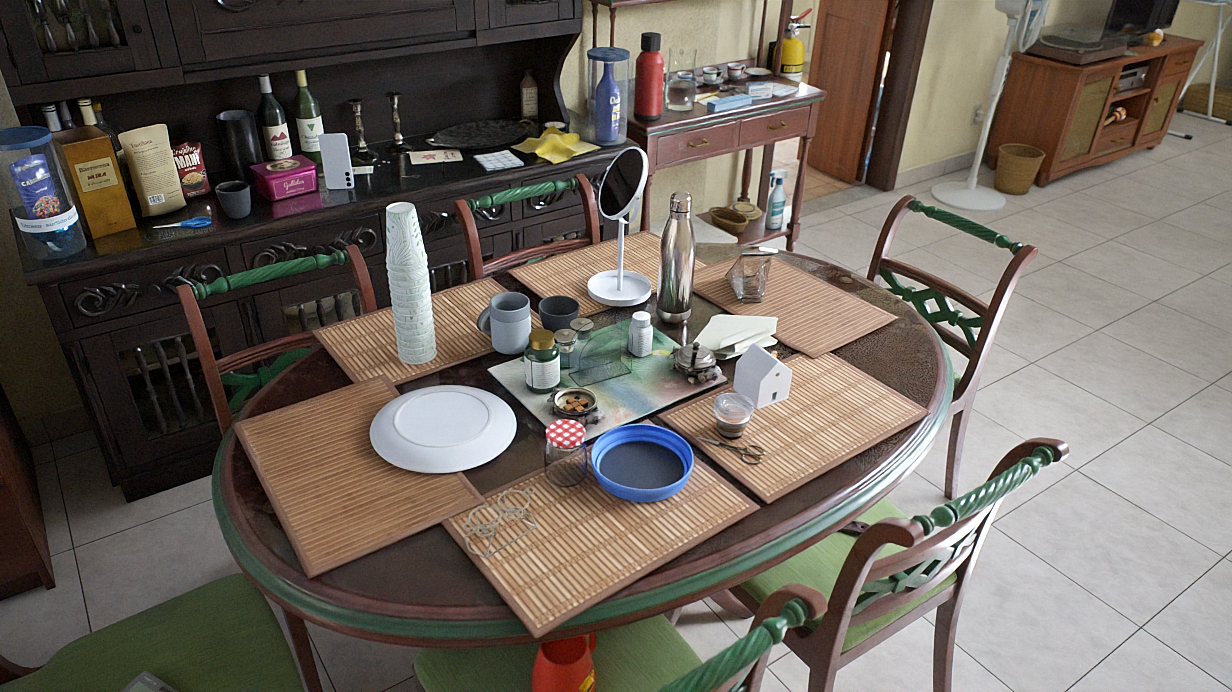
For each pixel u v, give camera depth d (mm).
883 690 2026
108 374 2281
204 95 2498
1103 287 3769
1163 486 2663
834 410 1677
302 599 1287
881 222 4306
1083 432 2885
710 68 3461
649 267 2173
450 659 1523
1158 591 2302
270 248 2373
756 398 1665
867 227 4251
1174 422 2944
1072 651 2132
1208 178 4929
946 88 4532
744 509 1436
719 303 2025
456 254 2729
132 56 2107
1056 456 1479
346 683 2010
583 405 1631
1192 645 2155
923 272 2381
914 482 2652
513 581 1293
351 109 2762
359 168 2653
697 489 1475
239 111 2485
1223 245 4165
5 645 2078
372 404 1660
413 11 2442
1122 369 3217
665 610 1321
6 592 2188
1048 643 2151
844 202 4512
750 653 1112
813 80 4727
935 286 2355
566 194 2865
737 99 3197
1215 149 5359
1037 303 3634
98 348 2235
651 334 1795
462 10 2524
